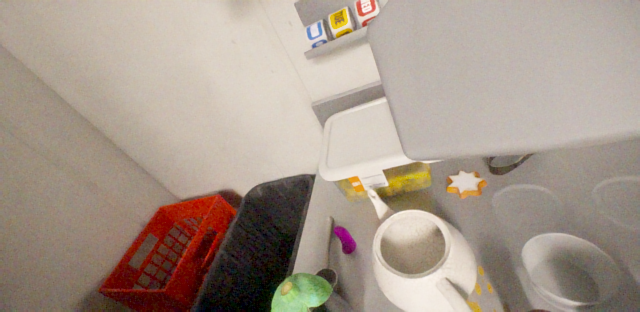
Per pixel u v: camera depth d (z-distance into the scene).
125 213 0.987
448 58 0.086
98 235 0.900
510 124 0.075
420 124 0.096
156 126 0.900
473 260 0.317
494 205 0.399
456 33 0.084
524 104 0.072
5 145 0.751
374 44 0.109
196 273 0.795
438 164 0.501
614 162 0.369
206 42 0.661
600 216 0.331
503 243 0.357
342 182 0.492
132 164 1.049
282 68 0.670
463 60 0.083
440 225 0.329
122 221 0.974
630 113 0.060
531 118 0.071
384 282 0.328
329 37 0.561
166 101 0.817
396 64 0.102
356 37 0.512
